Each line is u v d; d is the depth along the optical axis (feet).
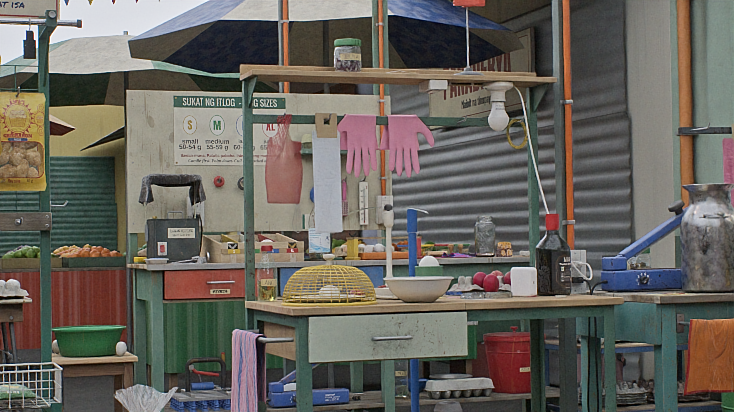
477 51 27.403
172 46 26.807
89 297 31.776
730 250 12.167
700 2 21.890
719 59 21.393
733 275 12.174
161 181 18.034
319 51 28.732
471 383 18.957
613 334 11.602
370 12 22.312
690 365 11.660
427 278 11.060
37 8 11.053
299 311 10.646
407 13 22.561
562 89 12.921
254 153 19.458
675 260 22.659
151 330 17.531
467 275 18.972
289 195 12.091
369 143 12.511
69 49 29.646
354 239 18.612
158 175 18.036
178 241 18.107
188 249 18.148
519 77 12.615
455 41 27.378
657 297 11.746
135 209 18.885
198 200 18.462
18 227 10.874
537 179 13.084
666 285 12.797
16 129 10.788
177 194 19.084
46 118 11.073
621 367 22.046
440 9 23.590
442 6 23.922
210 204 19.234
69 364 17.173
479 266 19.036
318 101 19.801
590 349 13.066
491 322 27.656
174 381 24.907
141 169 18.928
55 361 17.106
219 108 19.309
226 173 19.322
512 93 27.993
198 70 29.230
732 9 21.048
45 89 11.077
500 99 12.639
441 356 11.039
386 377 18.510
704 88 21.800
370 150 12.511
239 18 22.340
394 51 28.655
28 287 31.329
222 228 19.281
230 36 27.542
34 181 10.851
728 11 21.150
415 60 28.716
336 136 12.348
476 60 27.774
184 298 17.580
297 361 10.736
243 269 17.846
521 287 11.978
